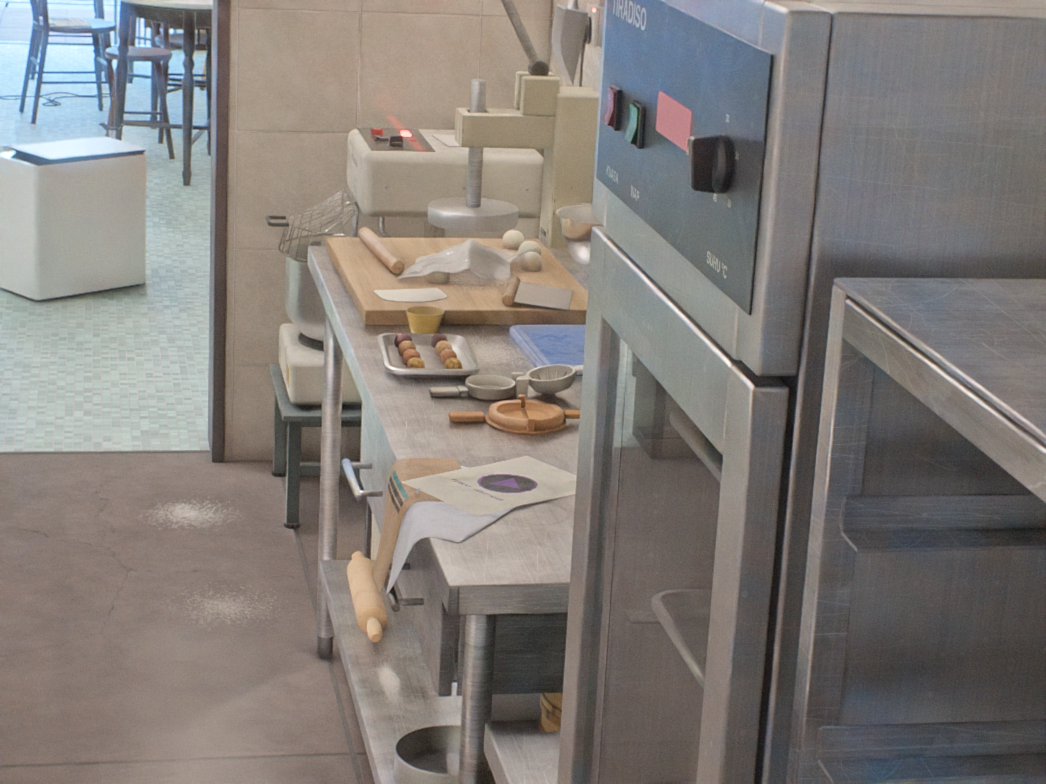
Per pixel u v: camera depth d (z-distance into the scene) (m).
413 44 5.445
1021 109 1.400
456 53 5.472
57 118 10.427
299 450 5.165
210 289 5.682
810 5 1.384
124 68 9.255
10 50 12.475
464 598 2.614
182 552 5.028
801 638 1.435
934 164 1.400
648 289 1.693
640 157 1.708
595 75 5.018
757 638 1.481
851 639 1.489
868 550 1.368
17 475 5.480
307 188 5.500
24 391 6.167
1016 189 1.416
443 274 3.927
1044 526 1.419
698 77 1.544
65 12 14.235
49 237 7.073
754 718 1.498
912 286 1.357
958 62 1.383
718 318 1.504
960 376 1.170
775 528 1.460
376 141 5.154
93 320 6.939
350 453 5.725
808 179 1.387
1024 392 1.138
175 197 8.822
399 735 3.656
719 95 1.493
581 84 4.936
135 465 5.602
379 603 4.073
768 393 1.430
